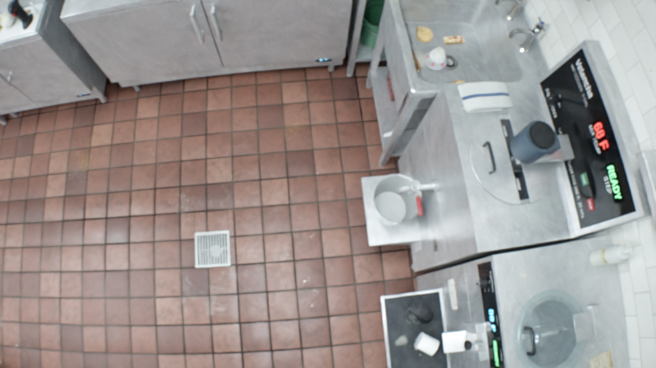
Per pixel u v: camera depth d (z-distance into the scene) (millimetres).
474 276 1275
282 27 1932
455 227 1384
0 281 2079
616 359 1019
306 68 2528
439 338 1561
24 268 2112
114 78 2165
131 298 2080
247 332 2035
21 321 2010
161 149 2354
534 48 1501
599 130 1089
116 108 2444
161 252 2162
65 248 2158
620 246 990
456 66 1778
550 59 1422
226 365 1978
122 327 2027
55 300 2059
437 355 1539
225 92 2473
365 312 2073
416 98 1501
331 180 2297
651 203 813
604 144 1072
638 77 961
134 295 2084
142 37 1859
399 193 1571
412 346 1553
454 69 1775
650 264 960
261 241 2188
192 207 2244
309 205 2251
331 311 2073
